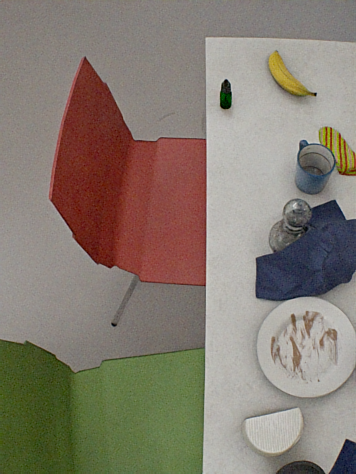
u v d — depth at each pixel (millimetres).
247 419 971
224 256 1162
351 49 1374
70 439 1264
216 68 1366
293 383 1030
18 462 1011
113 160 1504
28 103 2290
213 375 1065
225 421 1027
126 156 1573
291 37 2356
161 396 1336
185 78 2287
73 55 2384
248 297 1124
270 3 2454
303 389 1023
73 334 1878
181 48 2359
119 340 1860
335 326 1071
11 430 1022
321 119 1286
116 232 1489
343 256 1082
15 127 2244
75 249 2004
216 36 2378
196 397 1325
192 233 1507
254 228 1184
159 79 2293
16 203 2097
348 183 1213
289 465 829
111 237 1466
